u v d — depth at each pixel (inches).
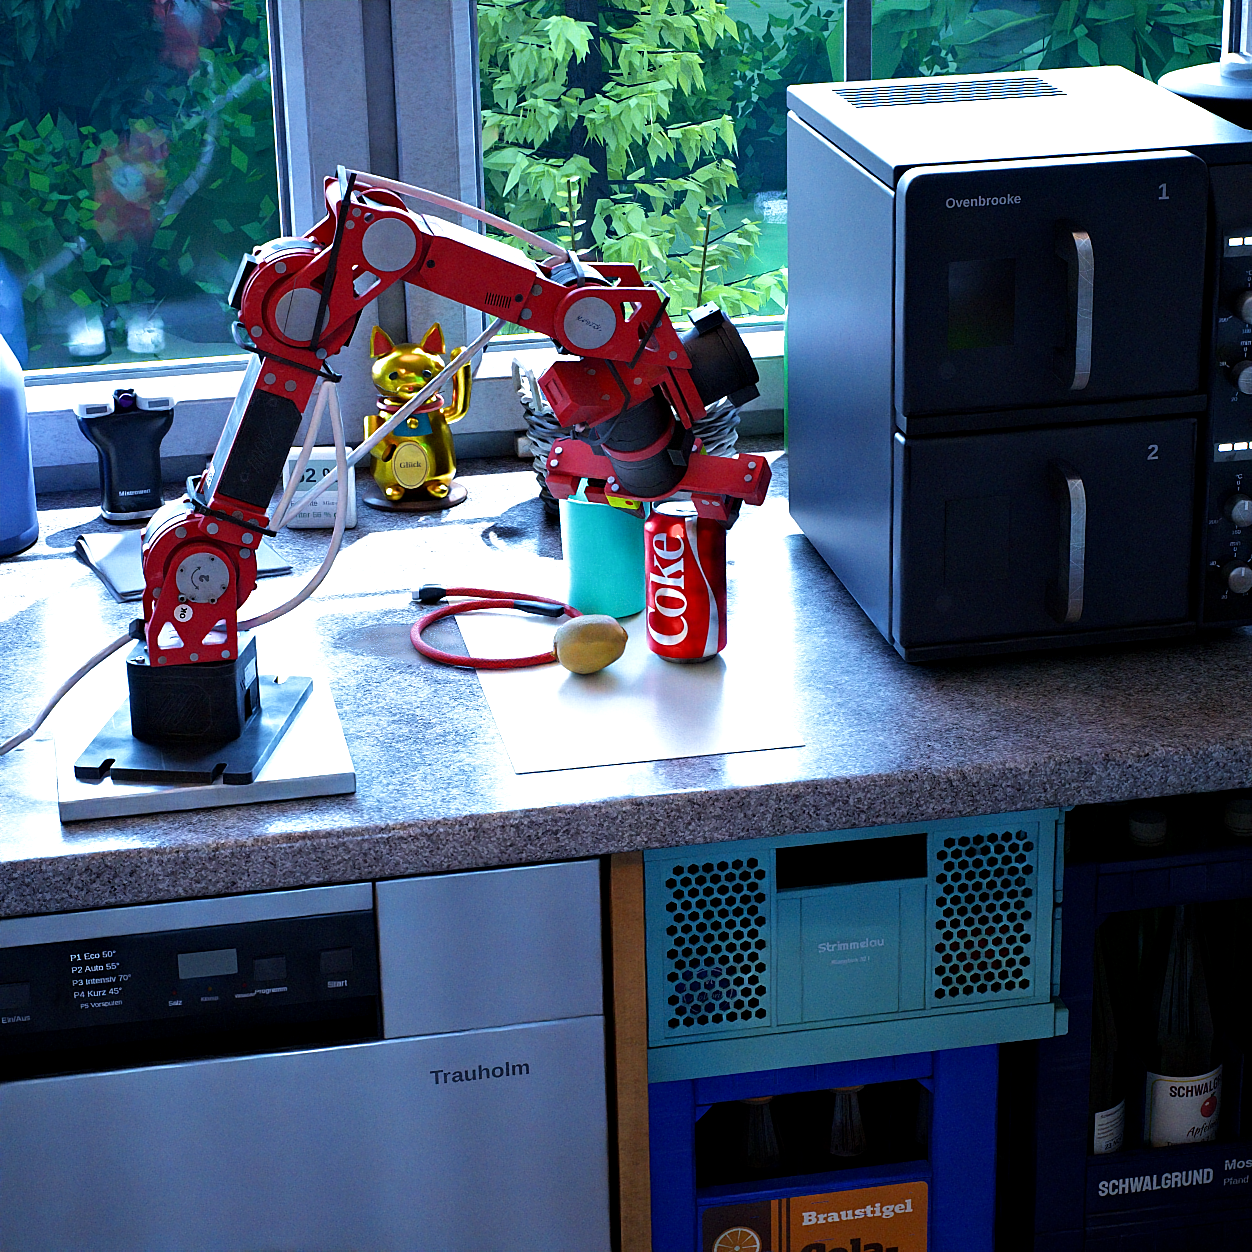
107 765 82.02
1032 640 89.11
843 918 88.73
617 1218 86.82
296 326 79.46
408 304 106.80
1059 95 93.39
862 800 82.22
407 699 88.15
